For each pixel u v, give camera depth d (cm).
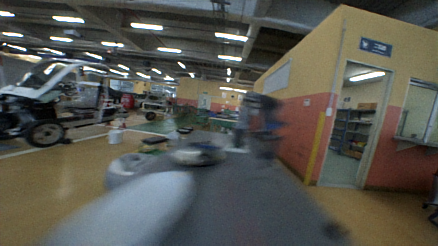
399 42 164.0
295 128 244.2
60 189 107.6
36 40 680.3
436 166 191.5
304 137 211.9
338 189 187.3
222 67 802.9
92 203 101.0
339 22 160.0
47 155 155.9
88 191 112.6
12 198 88.9
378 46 164.0
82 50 745.2
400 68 169.0
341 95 486.4
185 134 406.9
